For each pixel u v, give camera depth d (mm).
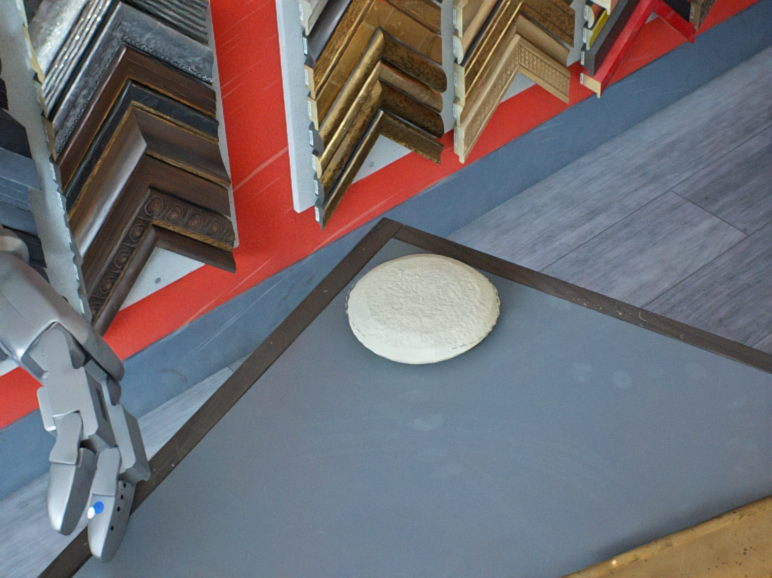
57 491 757
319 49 1961
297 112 2022
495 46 2192
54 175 1791
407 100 2128
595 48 2355
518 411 907
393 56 2048
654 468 870
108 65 1752
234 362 2196
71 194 1809
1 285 809
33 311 794
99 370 824
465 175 2343
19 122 1731
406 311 945
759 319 2227
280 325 970
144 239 1927
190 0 1778
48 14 1668
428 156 2222
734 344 943
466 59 2171
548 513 848
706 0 2501
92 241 1851
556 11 2244
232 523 850
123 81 1778
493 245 2371
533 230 2395
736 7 2634
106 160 1826
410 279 967
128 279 1936
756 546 800
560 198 2453
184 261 2017
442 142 2276
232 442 896
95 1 1695
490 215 2427
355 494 863
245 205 2060
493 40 2182
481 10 2140
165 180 1894
